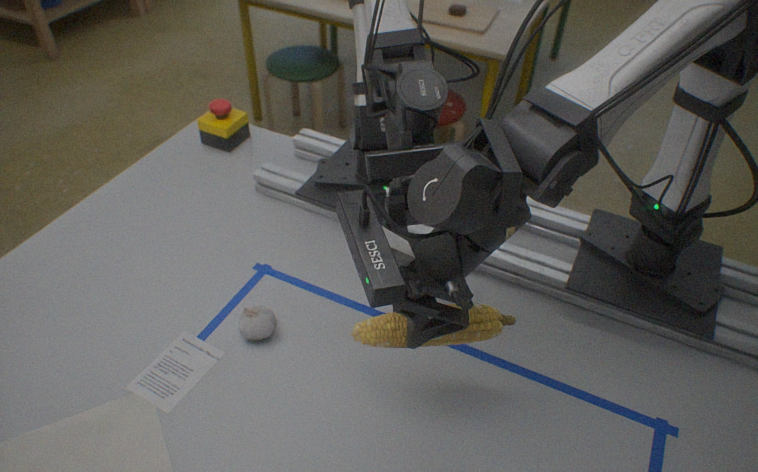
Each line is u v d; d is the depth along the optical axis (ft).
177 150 3.686
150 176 3.484
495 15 7.113
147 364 2.526
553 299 2.878
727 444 2.345
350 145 3.522
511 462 2.259
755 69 1.873
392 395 2.456
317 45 10.833
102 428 2.301
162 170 3.530
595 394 2.493
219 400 2.411
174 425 2.324
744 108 9.653
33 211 7.224
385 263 1.681
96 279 2.873
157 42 10.708
